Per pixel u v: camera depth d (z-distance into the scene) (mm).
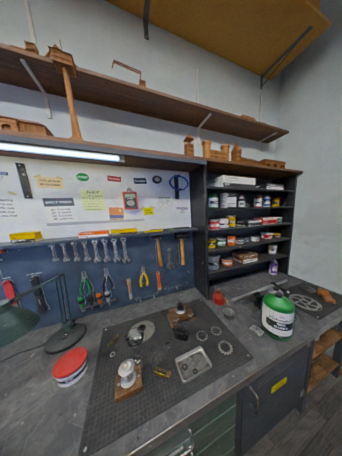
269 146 1185
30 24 569
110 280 805
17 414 416
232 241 981
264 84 1069
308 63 954
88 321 768
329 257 976
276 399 663
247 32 782
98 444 355
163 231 815
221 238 998
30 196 636
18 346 633
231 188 857
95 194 740
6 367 547
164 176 869
